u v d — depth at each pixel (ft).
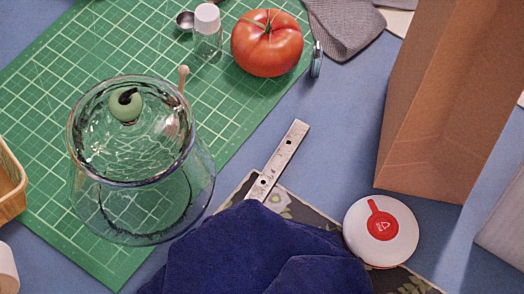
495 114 2.418
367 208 2.820
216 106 3.079
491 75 2.314
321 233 2.826
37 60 3.153
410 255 2.780
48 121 3.016
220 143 2.998
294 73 3.170
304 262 2.598
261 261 2.676
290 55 3.024
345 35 3.224
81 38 3.215
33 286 2.702
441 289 2.753
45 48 3.184
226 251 2.683
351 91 3.151
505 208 2.556
